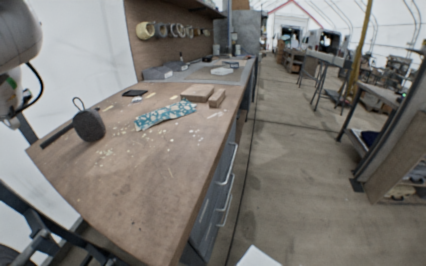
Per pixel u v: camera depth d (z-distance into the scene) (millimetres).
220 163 486
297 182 1223
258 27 1963
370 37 6991
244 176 1333
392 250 528
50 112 615
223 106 528
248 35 2081
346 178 1172
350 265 562
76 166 280
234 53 1885
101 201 214
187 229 200
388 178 763
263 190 1189
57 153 315
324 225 847
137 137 382
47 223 355
